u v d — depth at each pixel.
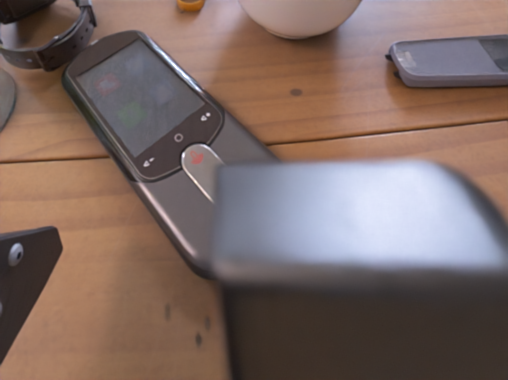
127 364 0.123
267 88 0.206
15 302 0.105
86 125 0.196
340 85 0.203
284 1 0.188
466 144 0.172
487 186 0.157
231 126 0.177
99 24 0.254
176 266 0.144
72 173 0.176
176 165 0.163
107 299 0.137
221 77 0.214
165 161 0.165
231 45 0.231
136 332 0.129
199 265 0.135
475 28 0.227
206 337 0.127
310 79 0.208
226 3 0.261
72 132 0.193
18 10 0.253
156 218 0.150
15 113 0.204
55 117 0.201
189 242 0.140
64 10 0.267
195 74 0.217
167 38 0.240
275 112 0.194
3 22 0.250
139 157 0.167
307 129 0.185
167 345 0.126
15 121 0.200
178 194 0.155
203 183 0.156
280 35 0.232
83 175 0.175
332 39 0.229
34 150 0.186
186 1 0.265
